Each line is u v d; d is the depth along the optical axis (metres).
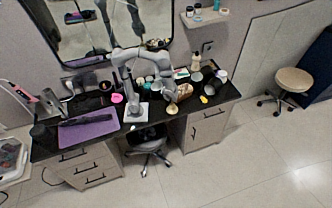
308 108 2.288
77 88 1.432
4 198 1.806
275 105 2.328
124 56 0.914
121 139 2.107
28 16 1.008
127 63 1.414
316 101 2.175
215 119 1.585
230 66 1.840
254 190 1.753
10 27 1.025
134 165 1.925
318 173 1.843
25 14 1.000
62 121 1.257
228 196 1.728
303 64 2.114
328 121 2.177
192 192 1.757
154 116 1.305
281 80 1.950
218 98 1.385
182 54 1.527
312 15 1.691
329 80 1.941
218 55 1.673
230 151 1.986
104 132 1.238
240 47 1.691
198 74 1.419
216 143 2.045
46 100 1.420
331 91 2.077
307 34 1.856
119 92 1.450
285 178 1.812
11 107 1.372
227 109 1.524
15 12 0.988
